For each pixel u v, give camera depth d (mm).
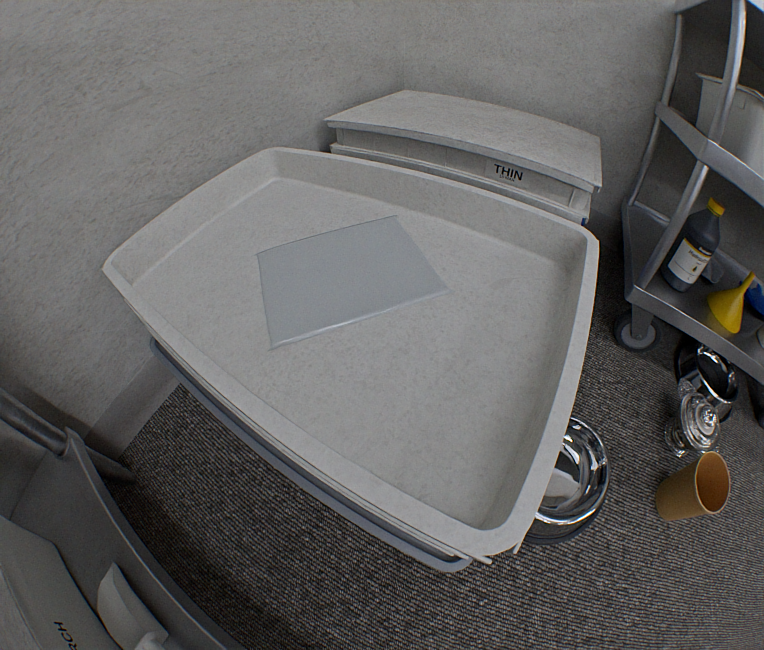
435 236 426
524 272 380
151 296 379
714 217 360
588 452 461
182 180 445
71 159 252
